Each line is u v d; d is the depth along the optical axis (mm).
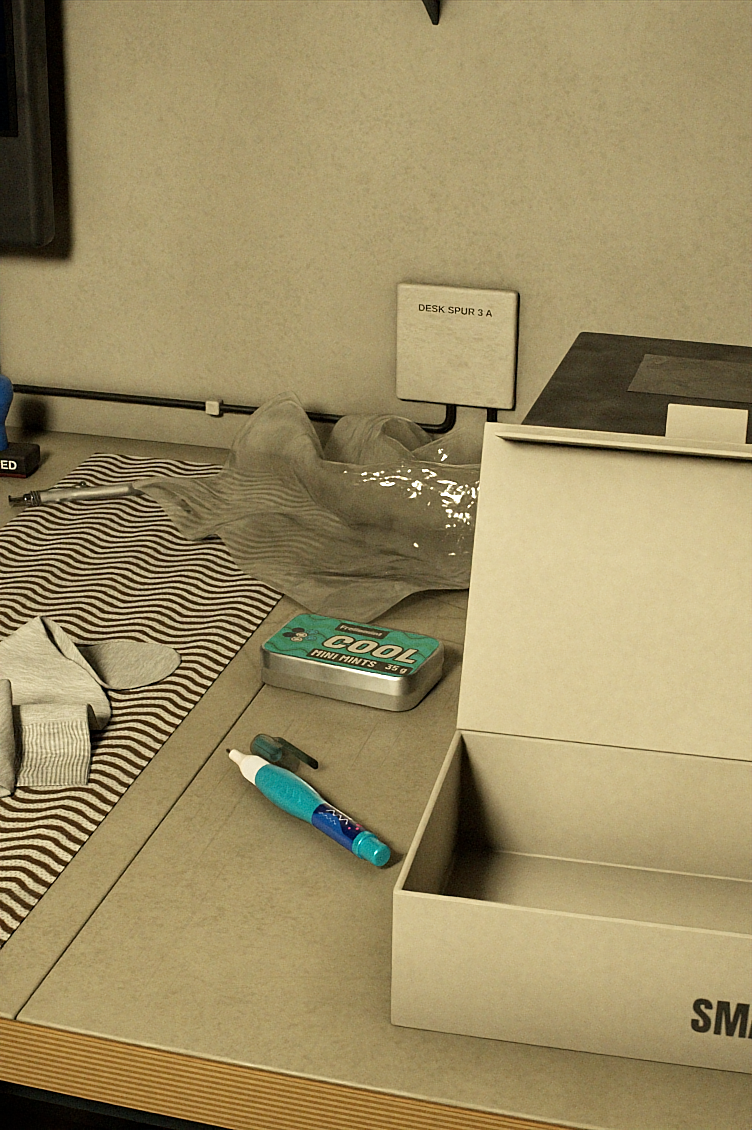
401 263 1293
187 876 843
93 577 1157
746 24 1167
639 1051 719
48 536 1220
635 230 1238
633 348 1167
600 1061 720
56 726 943
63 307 1379
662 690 821
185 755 949
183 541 1214
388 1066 717
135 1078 733
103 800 903
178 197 1321
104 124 1315
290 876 844
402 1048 727
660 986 705
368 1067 716
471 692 839
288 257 1315
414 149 1260
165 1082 729
